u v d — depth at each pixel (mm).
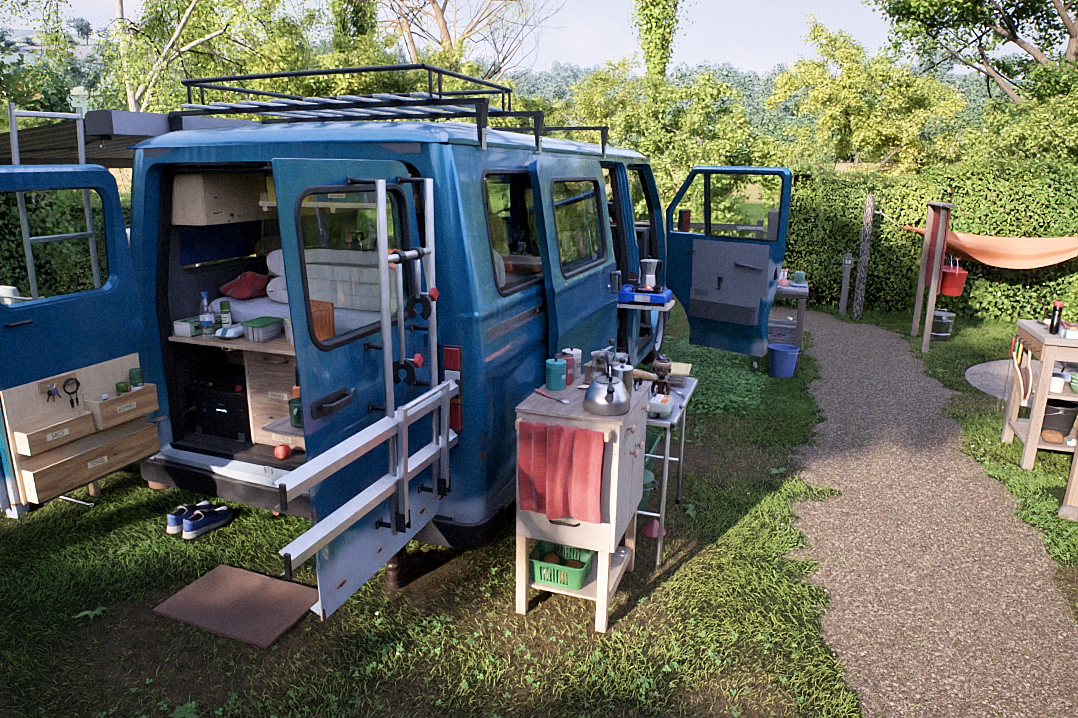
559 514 2640
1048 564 3266
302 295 1954
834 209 9215
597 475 2571
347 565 2258
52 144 4071
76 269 7228
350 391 2193
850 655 2658
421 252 2345
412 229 2515
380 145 2656
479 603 2991
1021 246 8030
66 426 2772
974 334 8085
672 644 2734
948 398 5779
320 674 2542
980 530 3598
